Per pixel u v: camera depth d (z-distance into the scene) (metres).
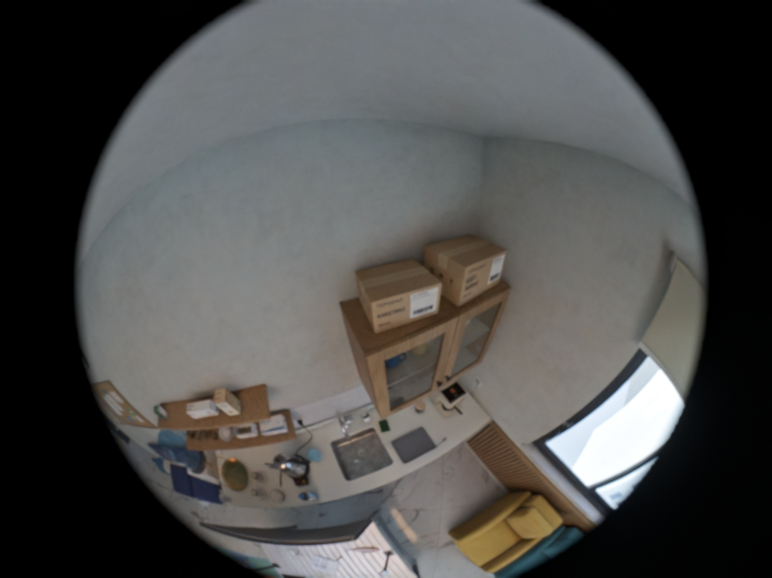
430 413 1.269
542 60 0.067
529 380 0.831
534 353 0.790
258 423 0.817
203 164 0.318
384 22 0.067
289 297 0.670
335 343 0.881
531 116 0.282
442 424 1.182
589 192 0.387
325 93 0.253
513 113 0.305
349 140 0.508
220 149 0.328
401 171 0.639
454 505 1.008
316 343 0.829
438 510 0.986
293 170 0.481
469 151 0.711
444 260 0.713
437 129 0.603
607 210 0.343
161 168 0.195
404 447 1.052
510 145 0.604
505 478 1.007
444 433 1.118
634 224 0.252
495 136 0.629
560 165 0.451
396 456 0.998
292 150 0.448
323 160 0.508
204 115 0.136
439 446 1.037
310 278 0.678
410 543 0.643
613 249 0.360
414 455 0.995
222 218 0.432
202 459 0.556
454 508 0.976
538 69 0.091
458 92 0.261
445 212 0.816
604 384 0.404
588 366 0.498
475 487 1.147
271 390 0.832
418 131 0.581
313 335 0.801
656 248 0.178
